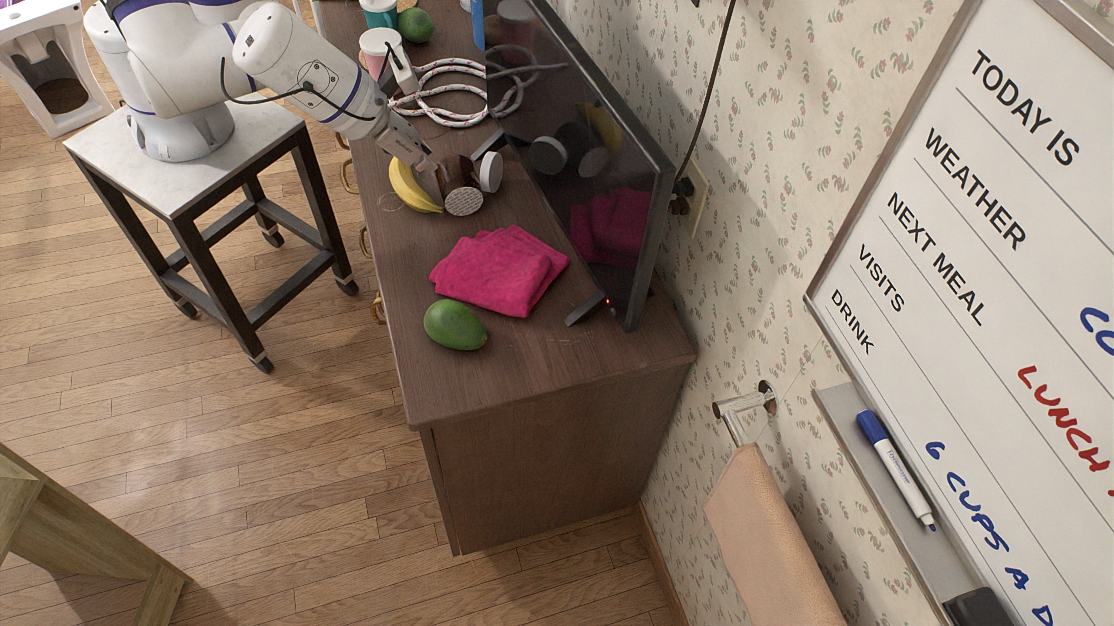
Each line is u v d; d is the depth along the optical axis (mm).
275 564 1672
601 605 1654
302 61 943
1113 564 496
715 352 1099
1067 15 436
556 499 1483
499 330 1117
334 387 1943
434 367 1074
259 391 1925
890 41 602
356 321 2067
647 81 1119
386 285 1156
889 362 682
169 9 977
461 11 1596
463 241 1185
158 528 1706
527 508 1473
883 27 606
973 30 509
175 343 1997
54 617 1585
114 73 1361
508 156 1339
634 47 1138
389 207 1253
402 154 1104
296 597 1633
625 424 1275
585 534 1746
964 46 519
